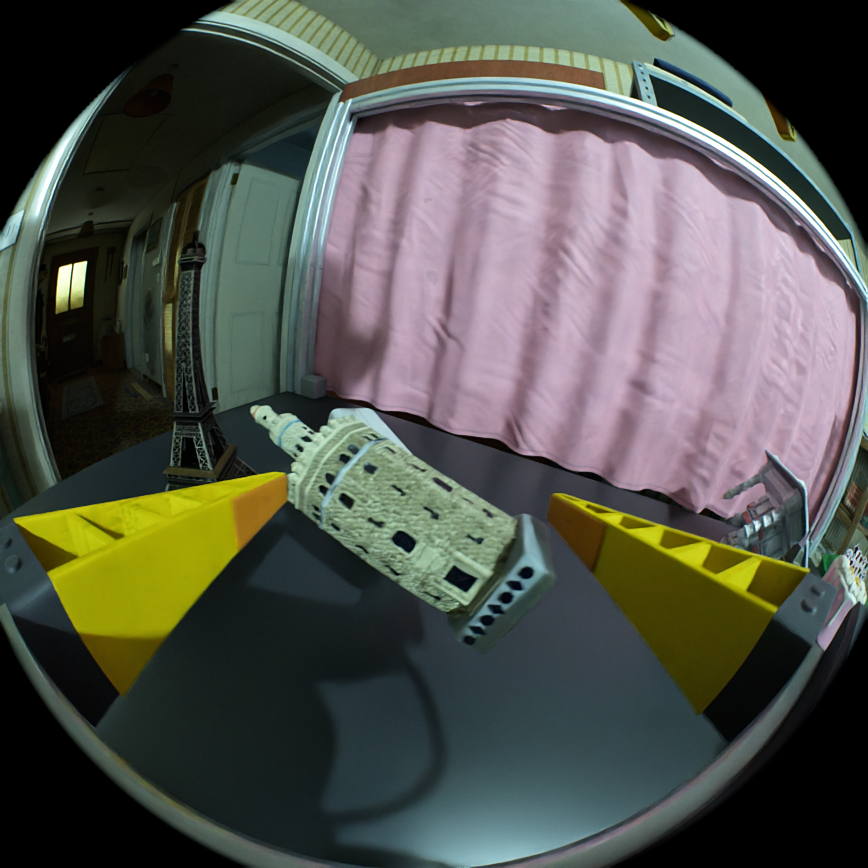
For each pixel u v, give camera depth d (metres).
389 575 0.099
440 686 0.138
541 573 0.076
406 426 0.498
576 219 0.325
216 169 1.135
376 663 0.147
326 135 0.350
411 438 0.459
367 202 0.429
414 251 0.440
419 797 0.065
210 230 1.296
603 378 0.384
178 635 0.114
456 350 0.462
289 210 1.768
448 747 0.098
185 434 0.189
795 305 0.178
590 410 0.405
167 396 2.137
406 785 0.072
